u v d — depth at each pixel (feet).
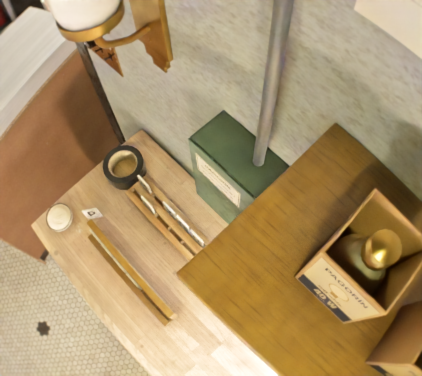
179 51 1.925
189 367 2.794
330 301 1.009
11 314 5.746
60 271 6.068
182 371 2.781
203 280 1.133
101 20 1.440
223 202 2.281
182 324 2.936
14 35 4.506
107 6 1.391
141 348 2.859
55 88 4.333
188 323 2.939
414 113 0.986
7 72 4.207
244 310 1.094
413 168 1.151
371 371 0.993
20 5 5.094
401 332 0.911
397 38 0.826
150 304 2.909
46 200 5.337
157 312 2.884
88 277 3.096
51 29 4.469
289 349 1.042
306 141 1.611
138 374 5.395
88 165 6.012
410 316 0.933
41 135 4.541
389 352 0.884
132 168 3.481
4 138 3.896
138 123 3.731
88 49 3.262
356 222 1.062
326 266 0.852
